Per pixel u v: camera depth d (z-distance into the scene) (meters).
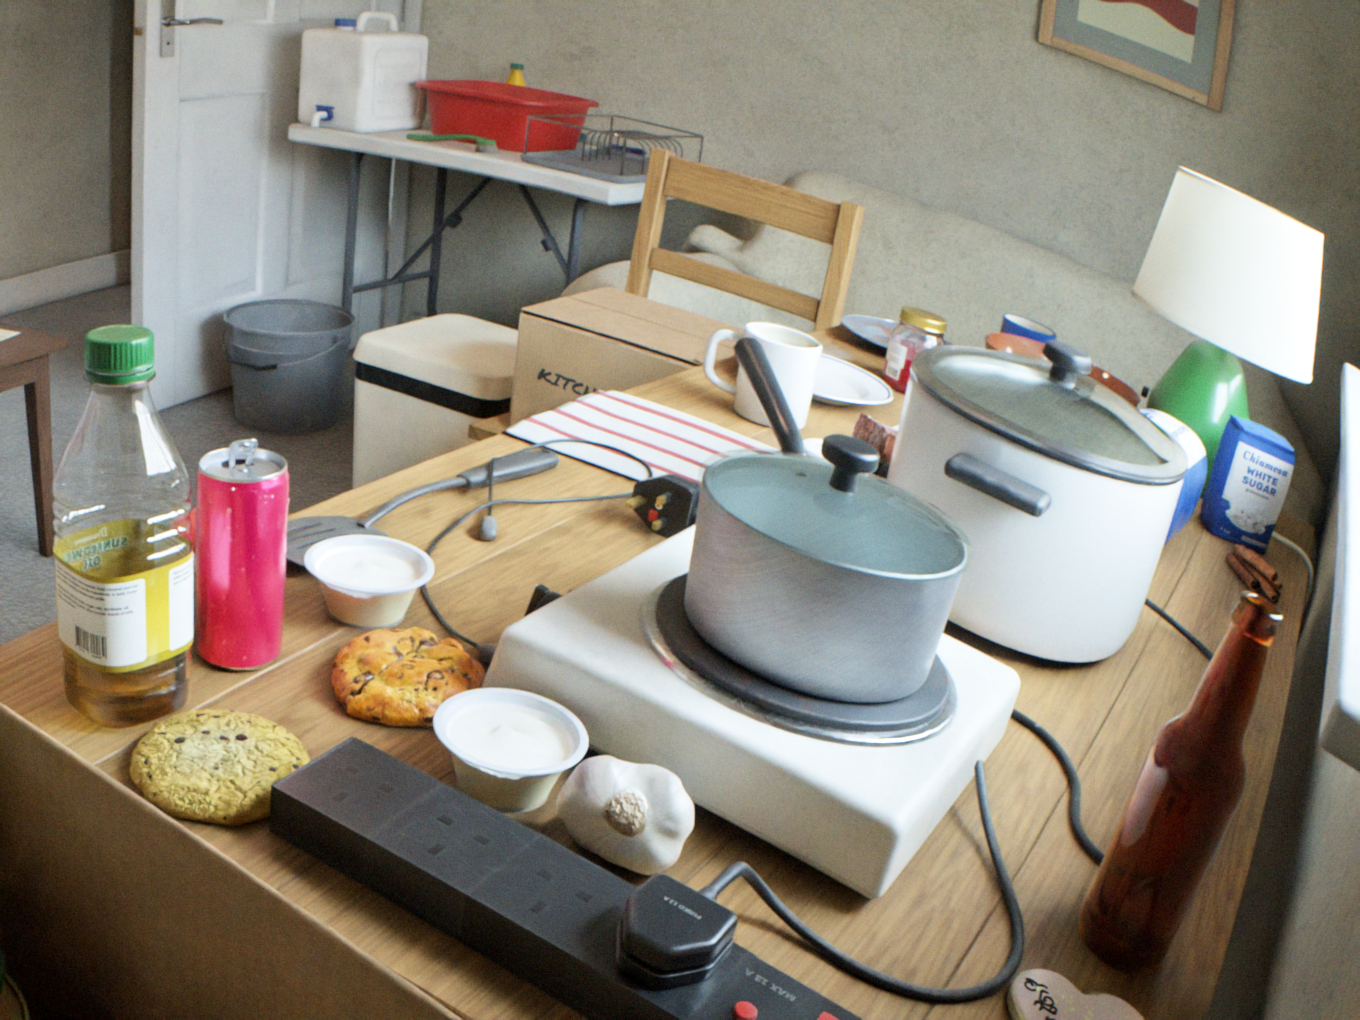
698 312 2.224
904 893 0.718
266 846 0.716
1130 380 2.017
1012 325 1.478
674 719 0.720
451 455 1.113
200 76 2.572
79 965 0.522
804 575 0.666
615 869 0.717
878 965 0.675
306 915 0.401
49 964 0.541
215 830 0.724
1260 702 0.953
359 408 2.231
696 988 0.611
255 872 0.701
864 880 0.688
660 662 0.750
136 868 0.455
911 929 0.697
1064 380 0.866
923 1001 0.657
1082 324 2.034
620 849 0.697
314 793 0.700
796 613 0.683
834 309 1.820
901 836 0.663
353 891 0.694
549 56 2.721
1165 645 1.000
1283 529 1.332
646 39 2.534
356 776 0.712
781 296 1.874
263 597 0.801
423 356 2.088
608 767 0.689
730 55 2.432
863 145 2.375
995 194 2.239
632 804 0.685
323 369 2.926
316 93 2.603
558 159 2.515
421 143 2.557
